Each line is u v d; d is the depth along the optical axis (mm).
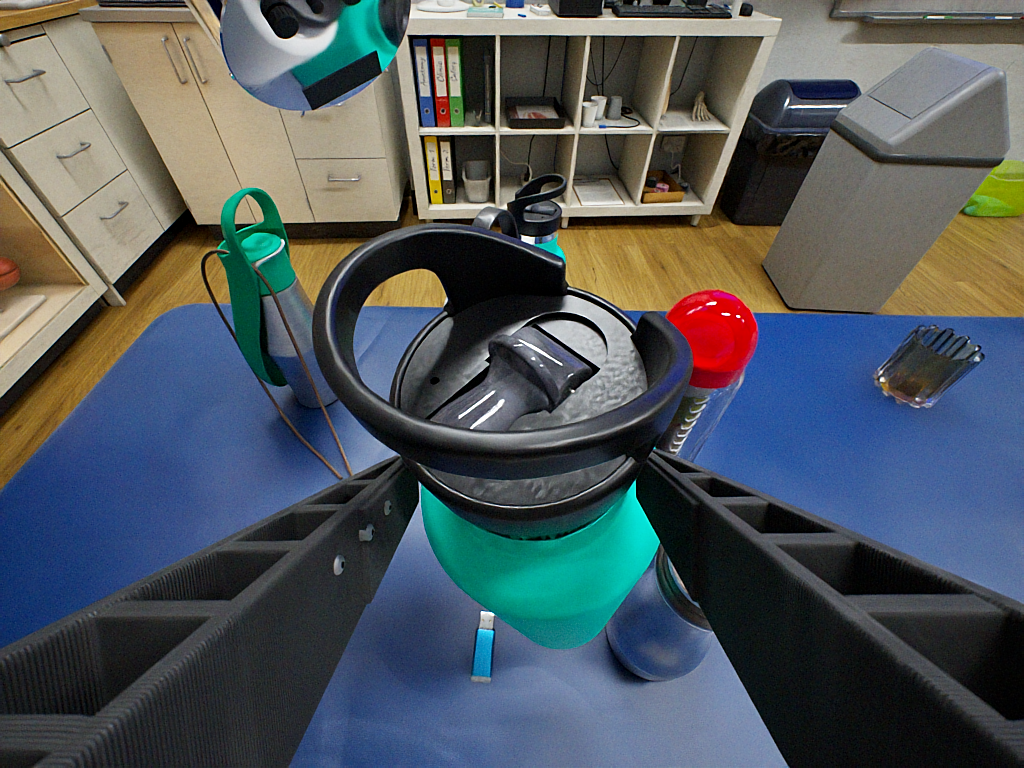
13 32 1363
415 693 353
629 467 71
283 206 1968
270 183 1892
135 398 567
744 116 1898
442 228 82
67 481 483
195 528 446
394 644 376
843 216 1514
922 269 2032
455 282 91
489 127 1916
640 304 1821
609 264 2032
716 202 2499
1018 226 2337
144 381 588
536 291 97
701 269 2011
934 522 460
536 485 72
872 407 569
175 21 1466
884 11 1975
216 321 676
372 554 70
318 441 521
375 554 71
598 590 105
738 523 55
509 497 71
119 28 1490
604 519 94
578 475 72
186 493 473
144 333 661
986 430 545
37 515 455
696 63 2095
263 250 411
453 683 357
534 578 104
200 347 635
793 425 547
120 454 507
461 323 95
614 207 2167
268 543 54
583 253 2097
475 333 93
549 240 422
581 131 1908
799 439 532
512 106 2102
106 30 1492
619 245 2153
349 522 64
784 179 2114
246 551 52
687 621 254
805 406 569
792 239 1795
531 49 2017
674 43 1697
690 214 2218
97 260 1636
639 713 345
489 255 89
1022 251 2156
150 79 1599
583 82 1774
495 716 343
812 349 646
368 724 339
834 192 1562
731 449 520
